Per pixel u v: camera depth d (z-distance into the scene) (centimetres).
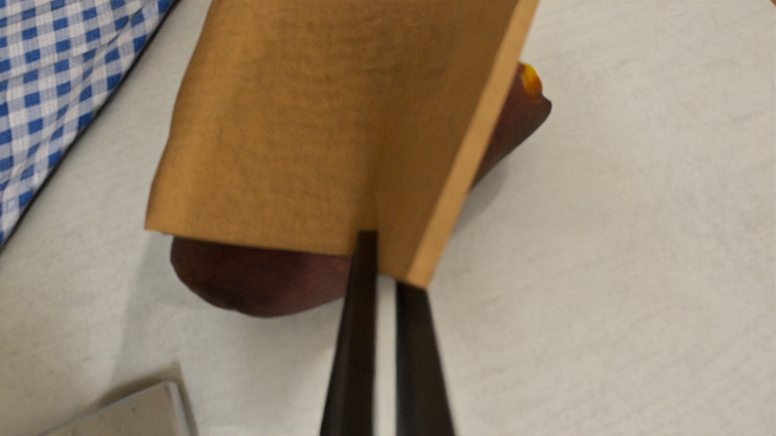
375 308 7.6
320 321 18.2
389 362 17.5
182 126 13.5
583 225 19.0
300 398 17.2
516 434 16.4
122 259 19.5
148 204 12.8
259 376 17.5
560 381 16.9
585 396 16.7
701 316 17.5
